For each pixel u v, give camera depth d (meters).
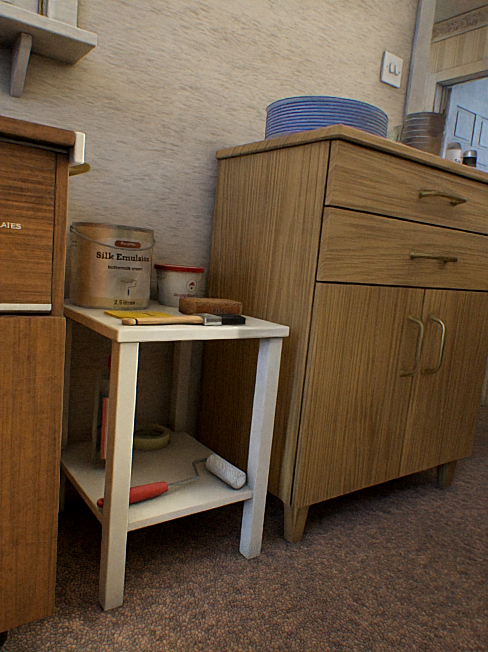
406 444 1.174
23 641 0.730
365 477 1.101
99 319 0.805
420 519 1.194
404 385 1.129
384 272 1.021
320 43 1.348
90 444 1.101
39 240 0.604
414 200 1.038
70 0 0.959
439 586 0.946
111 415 0.768
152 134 1.115
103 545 0.803
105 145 1.058
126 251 0.923
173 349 1.240
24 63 0.895
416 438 1.195
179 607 0.828
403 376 1.113
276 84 1.287
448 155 1.223
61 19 0.956
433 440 1.241
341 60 1.402
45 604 0.667
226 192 1.172
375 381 1.064
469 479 1.454
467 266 1.198
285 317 1.004
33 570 0.649
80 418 1.128
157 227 1.160
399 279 1.053
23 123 0.555
